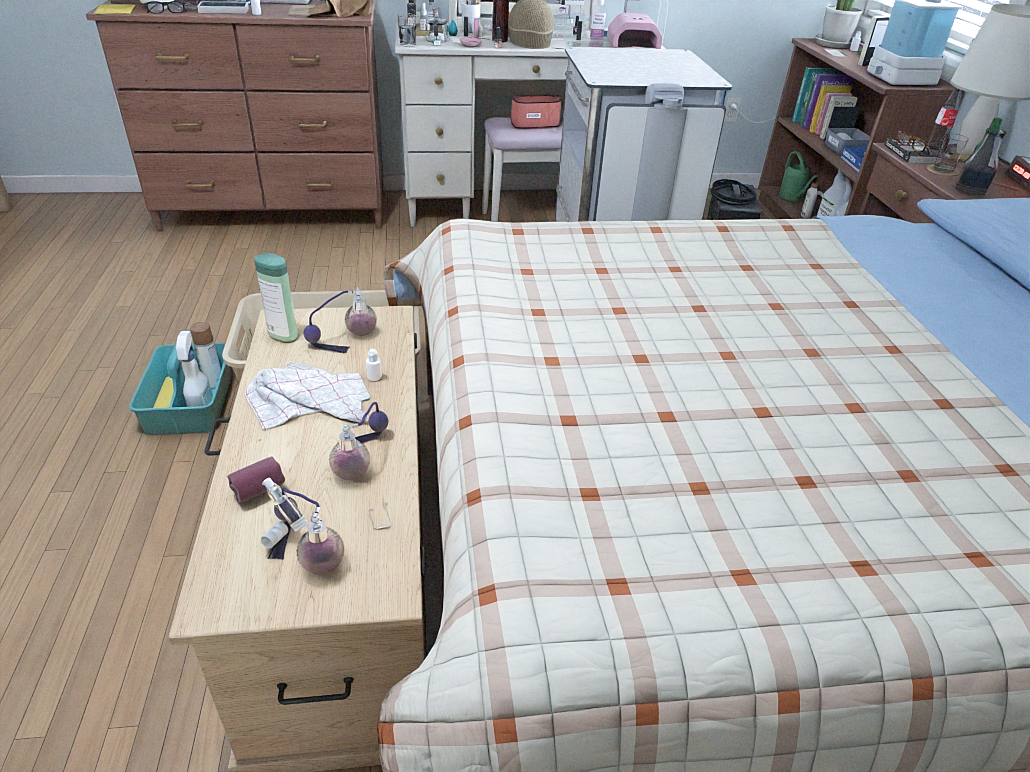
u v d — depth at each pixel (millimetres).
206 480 2006
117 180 3439
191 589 1178
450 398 1414
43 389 2285
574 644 964
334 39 2765
